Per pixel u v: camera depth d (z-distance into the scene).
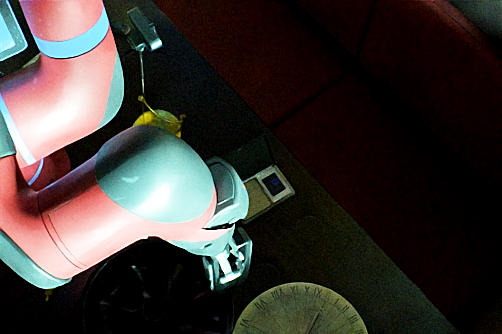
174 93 1.264
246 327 1.025
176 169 0.505
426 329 1.050
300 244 1.118
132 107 1.238
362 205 1.467
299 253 1.109
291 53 1.684
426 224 1.454
